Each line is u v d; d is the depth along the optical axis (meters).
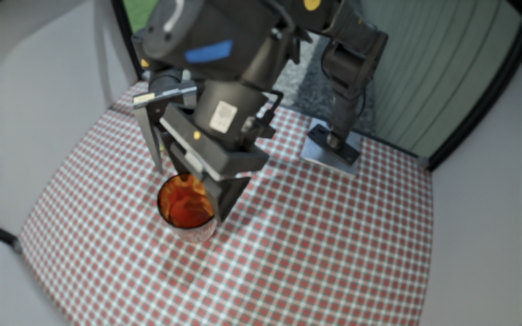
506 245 0.192
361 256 0.502
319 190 0.614
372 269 0.479
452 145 0.498
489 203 0.292
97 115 0.793
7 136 0.403
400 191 0.603
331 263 0.498
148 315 0.423
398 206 0.574
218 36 0.108
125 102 0.853
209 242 0.536
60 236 0.517
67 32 0.483
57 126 0.610
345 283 0.466
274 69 0.157
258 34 0.128
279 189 0.618
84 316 0.392
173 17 0.101
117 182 0.632
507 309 0.108
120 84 0.851
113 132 0.754
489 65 0.384
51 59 0.476
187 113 0.227
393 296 0.429
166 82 0.309
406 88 1.284
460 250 0.351
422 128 0.964
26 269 0.418
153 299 0.448
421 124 0.984
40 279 0.424
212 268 0.499
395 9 1.654
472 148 0.409
